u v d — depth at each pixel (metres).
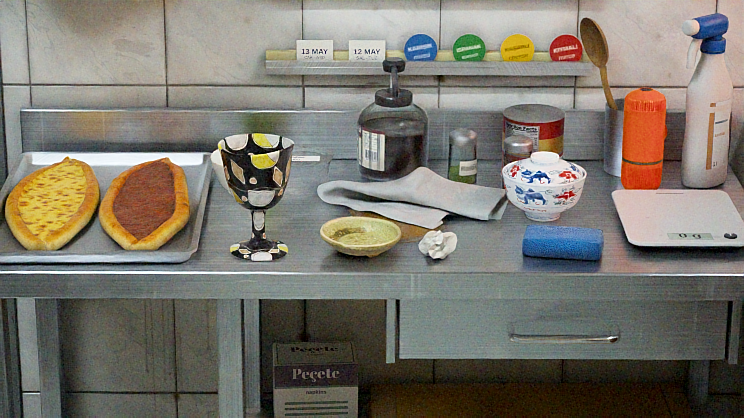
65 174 2.776
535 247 2.515
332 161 2.909
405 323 2.536
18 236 2.537
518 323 2.537
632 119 2.729
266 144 2.539
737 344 2.543
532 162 2.644
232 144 2.523
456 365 3.066
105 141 2.903
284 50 2.876
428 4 2.861
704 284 2.480
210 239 2.584
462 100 2.913
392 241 2.506
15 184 2.762
